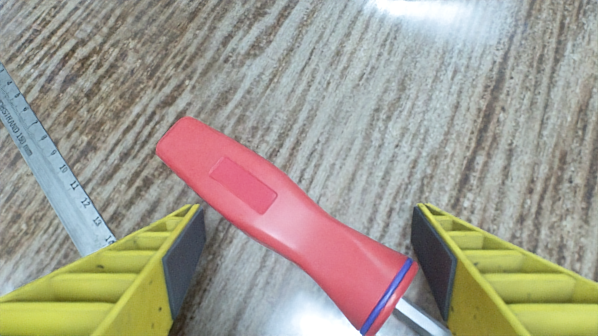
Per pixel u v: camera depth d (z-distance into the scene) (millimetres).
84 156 156
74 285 80
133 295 74
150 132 156
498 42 151
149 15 182
